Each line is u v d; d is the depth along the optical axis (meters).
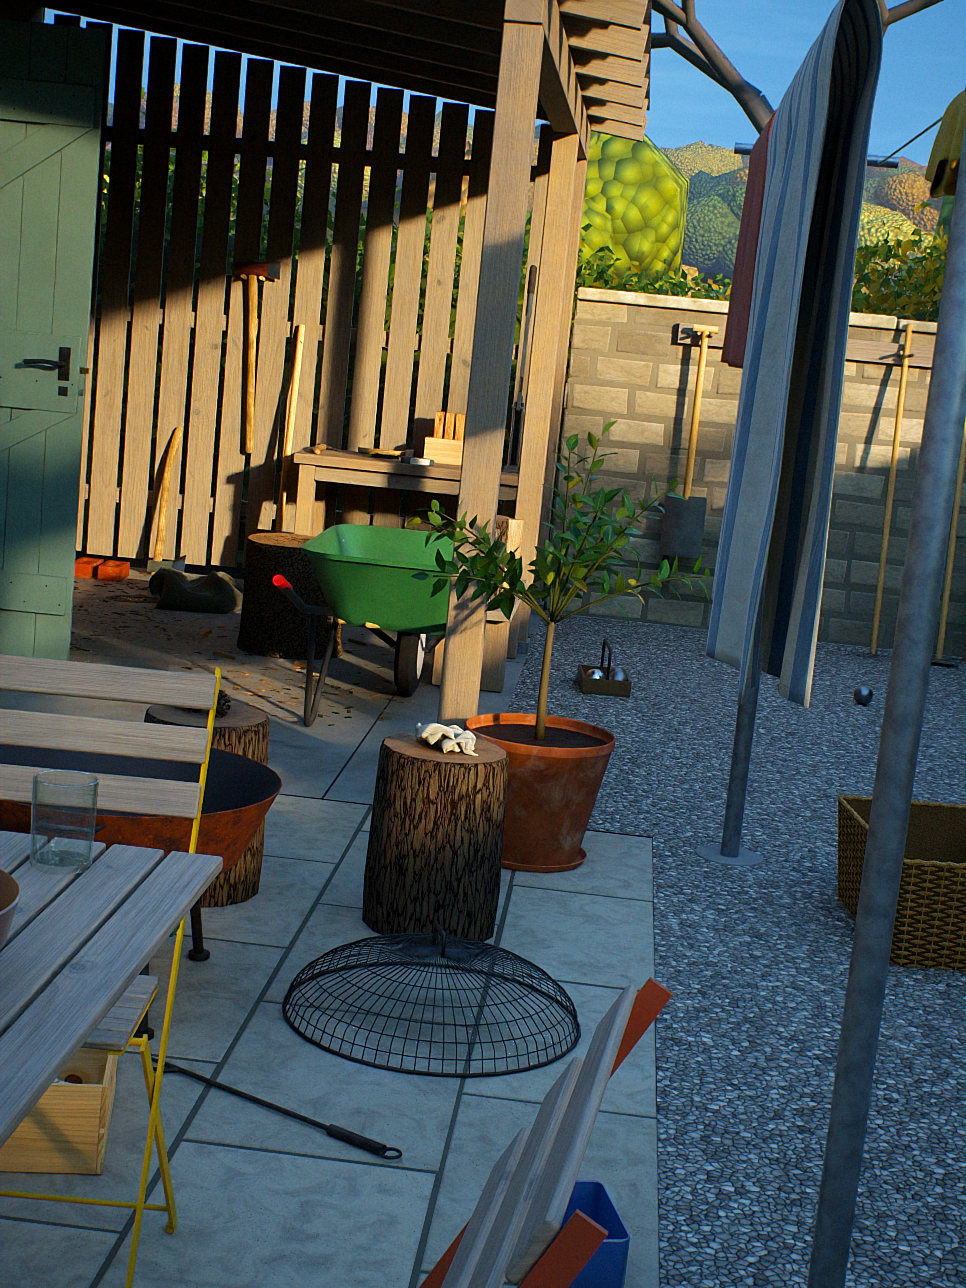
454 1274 1.299
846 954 4.219
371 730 5.986
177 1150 2.941
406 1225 2.772
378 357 8.665
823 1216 2.420
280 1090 3.198
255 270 8.586
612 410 8.638
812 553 2.520
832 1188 2.408
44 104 6.070
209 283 8.676
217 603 7.885
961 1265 2.818
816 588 2.507
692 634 8.584
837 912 4.529
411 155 8.506
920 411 8.523
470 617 4.999
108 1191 2.787
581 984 3.865
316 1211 2.788
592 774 4.598
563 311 8.484
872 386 8.525
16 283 6.187
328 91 8.492
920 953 4.166
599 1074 1.293
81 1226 2.680
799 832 5.245
